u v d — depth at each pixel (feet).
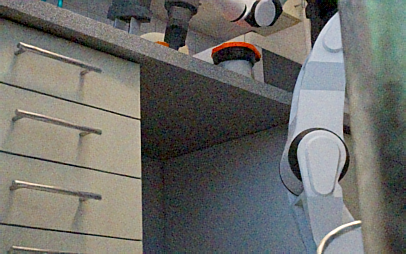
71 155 5.075
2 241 4.541
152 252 7.994
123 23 6.003
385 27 1.830
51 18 5.065
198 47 9.314
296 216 6.026
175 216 8.114
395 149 1.743
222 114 7.004
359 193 1.834
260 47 7.765
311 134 5.781
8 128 4.766
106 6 8.338
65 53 5.253
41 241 4.740
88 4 8.149
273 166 7.325
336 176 5.678
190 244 7.880
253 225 7.352
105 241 5.107
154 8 8.757
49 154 4.947
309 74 6.025
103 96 5.412
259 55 7.127
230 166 7.710
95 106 5.336
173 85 6.252
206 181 7.901
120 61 5.619
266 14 7.035
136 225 5.342
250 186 7.475
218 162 7.836
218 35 9.528
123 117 5.504
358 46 1.874
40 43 5.116
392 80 1.787
